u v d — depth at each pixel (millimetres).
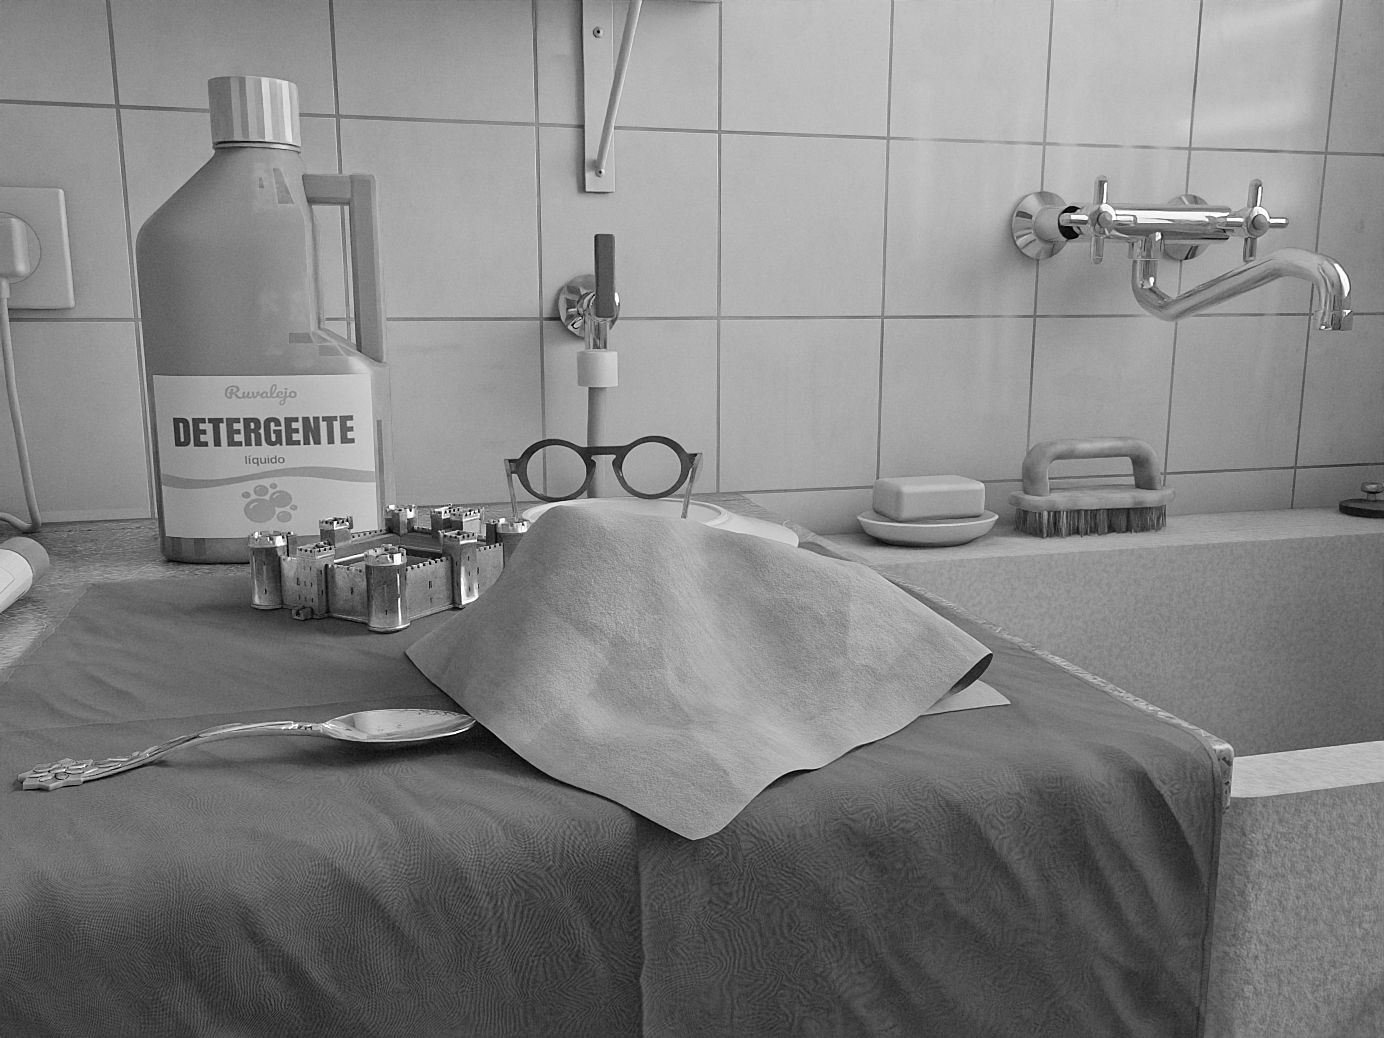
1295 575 1097
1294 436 1223
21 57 865
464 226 967
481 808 415
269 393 771
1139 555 1047
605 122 940
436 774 446
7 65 863
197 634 627
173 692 537
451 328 978
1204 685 1091
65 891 365
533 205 979
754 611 518
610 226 999
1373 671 1141
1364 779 550
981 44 1059
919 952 445
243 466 777
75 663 577
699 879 415
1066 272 1121
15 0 858
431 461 993
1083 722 500
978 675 525
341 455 790
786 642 511
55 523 924
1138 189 1126
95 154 888
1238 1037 554
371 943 386
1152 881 470
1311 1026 565
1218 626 1084
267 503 783
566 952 406
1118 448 1095
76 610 673
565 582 502
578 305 984
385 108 936
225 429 771
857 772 447
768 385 1061
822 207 1045
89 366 911
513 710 461
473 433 998
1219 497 1211
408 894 389
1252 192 1053
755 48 1006
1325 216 1186
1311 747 1137
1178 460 1190
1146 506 1095
